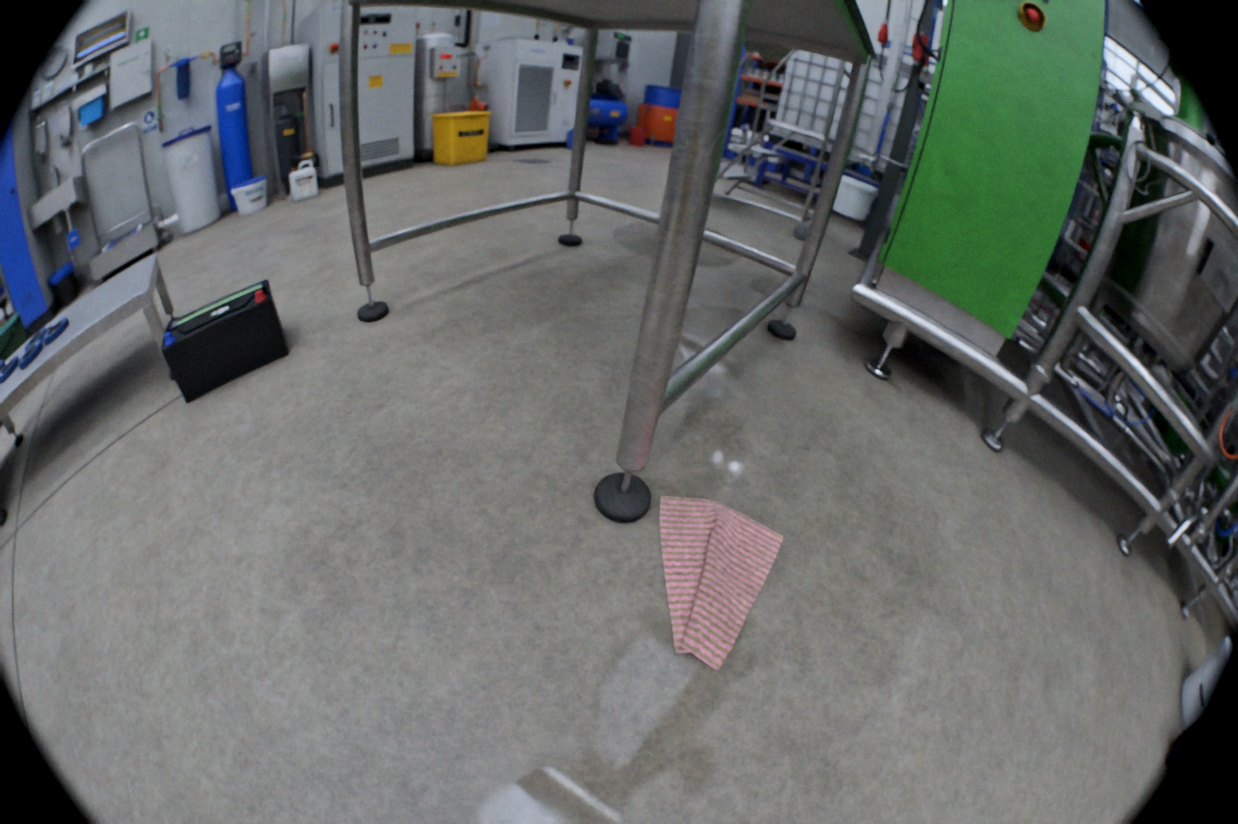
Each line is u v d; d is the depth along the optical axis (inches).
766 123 154.33
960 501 32.00
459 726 16.58
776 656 21.25
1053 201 23.35
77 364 28.83
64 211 33.38
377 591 21.38
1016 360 65.20
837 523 29.30
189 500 21.85
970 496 32.62
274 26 62.41
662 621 22.73
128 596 14.13
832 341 52.05
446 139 111.53
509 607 22.30
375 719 15.71
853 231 117.83
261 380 33.28
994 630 21.28
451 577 23.10
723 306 54.54
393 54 84.33
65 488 16.30
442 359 38.86
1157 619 15.66
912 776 14.12
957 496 32.49
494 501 27.78
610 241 68.52
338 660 17.58
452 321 44.16
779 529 28.54
